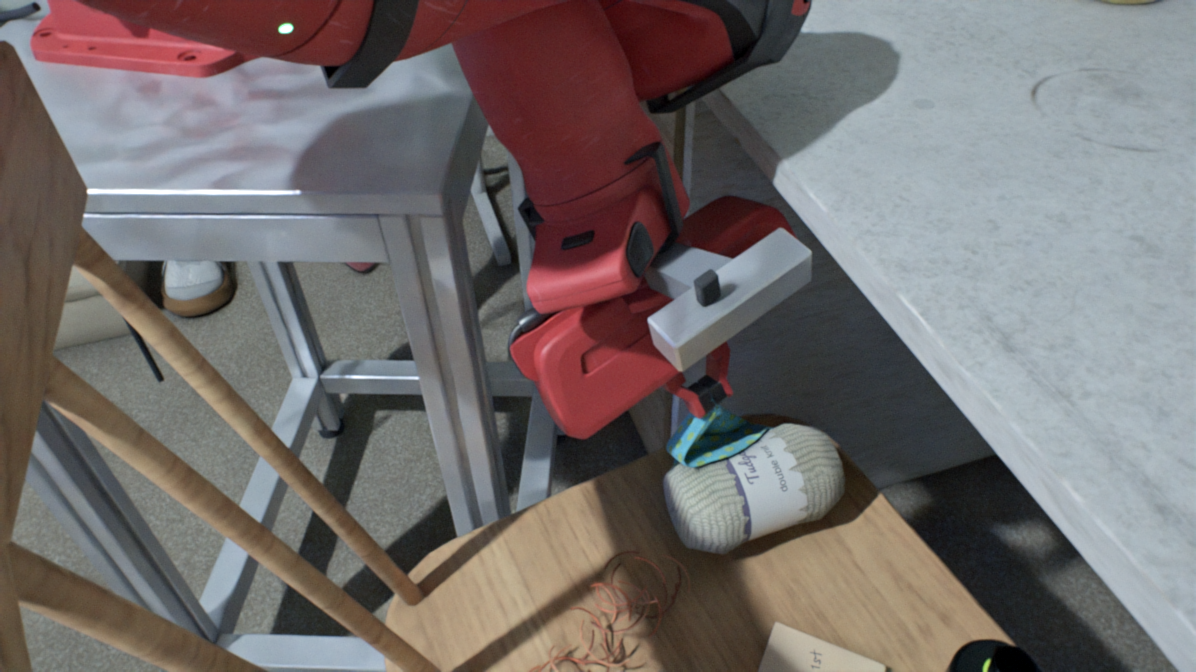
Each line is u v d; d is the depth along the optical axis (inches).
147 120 22.29
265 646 37.34
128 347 59.28
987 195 19.36
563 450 51.66
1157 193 19.22
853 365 40.55
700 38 19.38
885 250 18.04
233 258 21.26
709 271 16.97
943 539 46.50
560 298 18.91
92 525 29.71
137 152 21.16
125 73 24.25
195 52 24.39
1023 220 18.65
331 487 50.18
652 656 23.51
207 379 17.72
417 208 19.85
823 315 37.50
